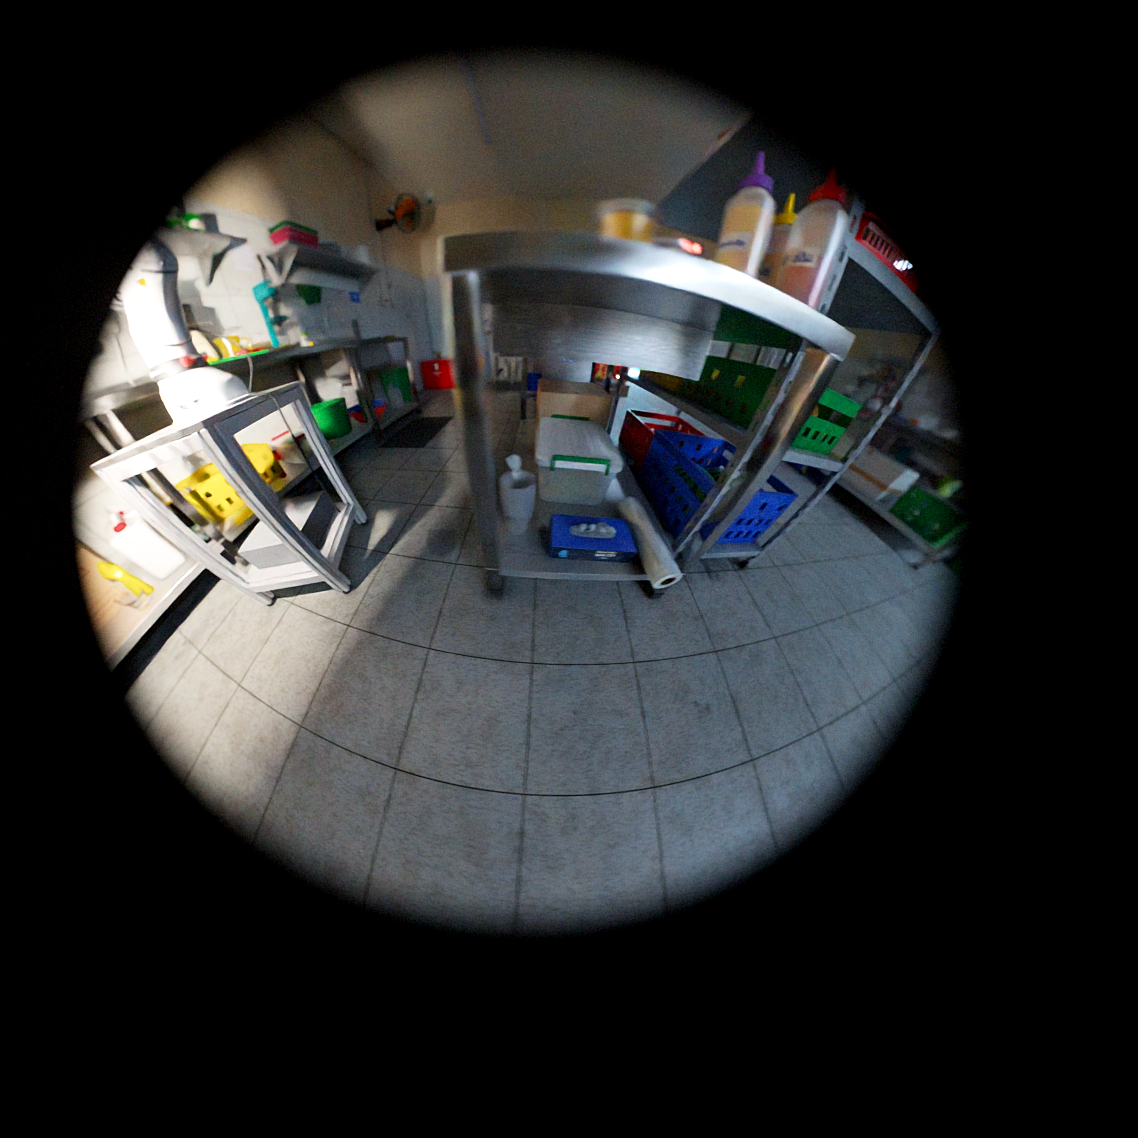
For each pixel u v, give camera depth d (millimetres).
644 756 296
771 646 431
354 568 675
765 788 174
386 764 270
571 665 481
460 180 1375
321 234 912
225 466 247
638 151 860
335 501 966
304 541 441
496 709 395
